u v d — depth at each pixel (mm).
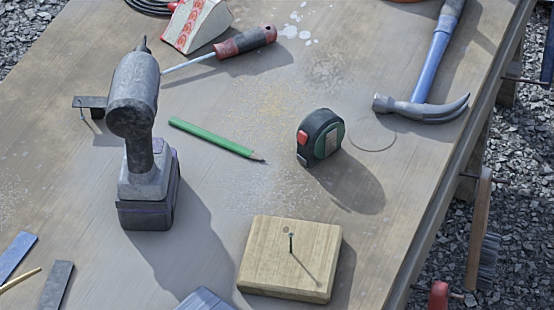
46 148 1821
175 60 1950
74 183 1772
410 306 2595
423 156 1801
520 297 2609
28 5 3283
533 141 2922
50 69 1939
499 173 2849
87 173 1785
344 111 1867
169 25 1976
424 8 2031
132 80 1549
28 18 3252
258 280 1618
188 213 1731
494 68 1963
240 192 1757
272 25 1956
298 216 1724
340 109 1870
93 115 1855
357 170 1783
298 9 2033
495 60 1976
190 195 1754
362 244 1688
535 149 2905
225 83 1913
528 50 3145
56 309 1612
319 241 1662
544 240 2716
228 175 1779
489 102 1954
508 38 2012
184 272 1659
